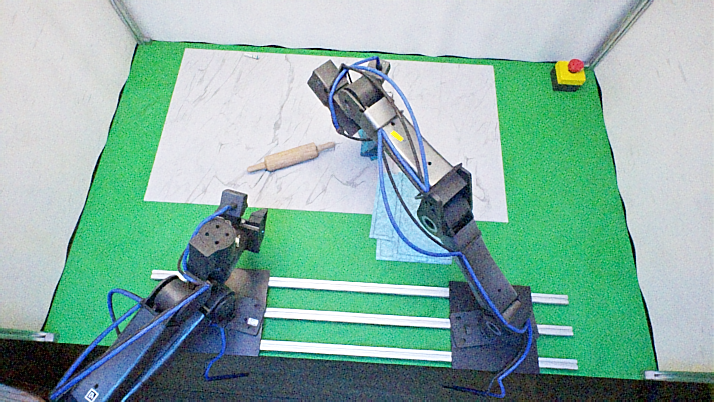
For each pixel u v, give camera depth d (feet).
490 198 3.436
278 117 3.715
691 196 2.754
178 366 5.034
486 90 3.863
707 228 2.626
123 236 3.272
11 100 2.627
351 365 5.066
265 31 3.881
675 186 2.908
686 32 2.884
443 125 3.707
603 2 3.360
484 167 3.548
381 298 3.113
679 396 4.985
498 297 2.495
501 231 3.334
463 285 3.074
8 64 2.572
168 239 3.268
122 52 3.786
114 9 3.639
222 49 4.019
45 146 2.930
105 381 2.084
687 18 2.888
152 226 3.308
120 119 3.693
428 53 3.994
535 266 3.226
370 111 2.202
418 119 3.728
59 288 3.108
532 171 3.549
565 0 3.342
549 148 3.640
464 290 3.059
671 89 2.973
